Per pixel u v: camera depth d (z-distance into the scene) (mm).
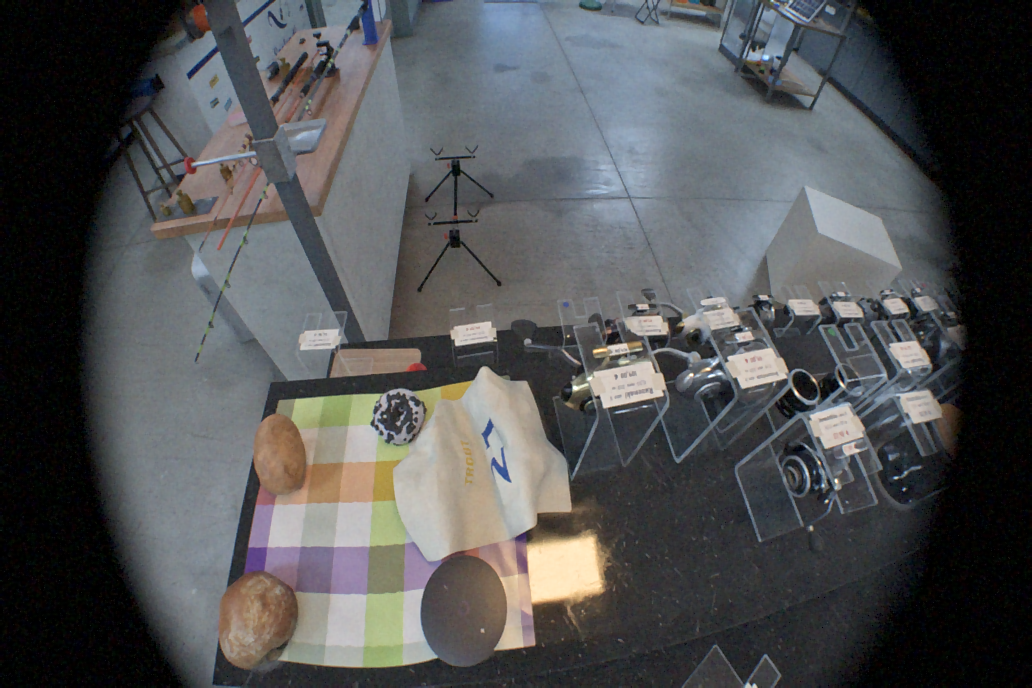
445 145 2833
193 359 1729
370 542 465
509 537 475
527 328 481
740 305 2079
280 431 471
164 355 1731
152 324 1833
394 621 418
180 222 946
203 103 2202
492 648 363
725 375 459
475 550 468
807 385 560
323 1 5358
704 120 3338
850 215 1846
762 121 3475
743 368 404
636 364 401
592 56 4043
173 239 2215
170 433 1511
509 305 1998
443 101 3251
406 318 1925
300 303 1297
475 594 389
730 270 2231
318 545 457
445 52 3940
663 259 2246
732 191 2708
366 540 466
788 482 405
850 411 398
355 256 1361
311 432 539
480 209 2418
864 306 801
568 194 2546
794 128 3483
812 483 398
